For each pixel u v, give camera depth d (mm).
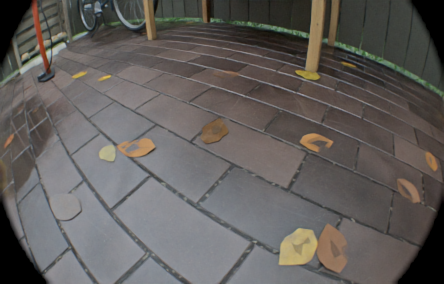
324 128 443
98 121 493
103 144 423
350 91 583
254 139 423
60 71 921
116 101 569
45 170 354
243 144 413
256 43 941
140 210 301
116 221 283
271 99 539
